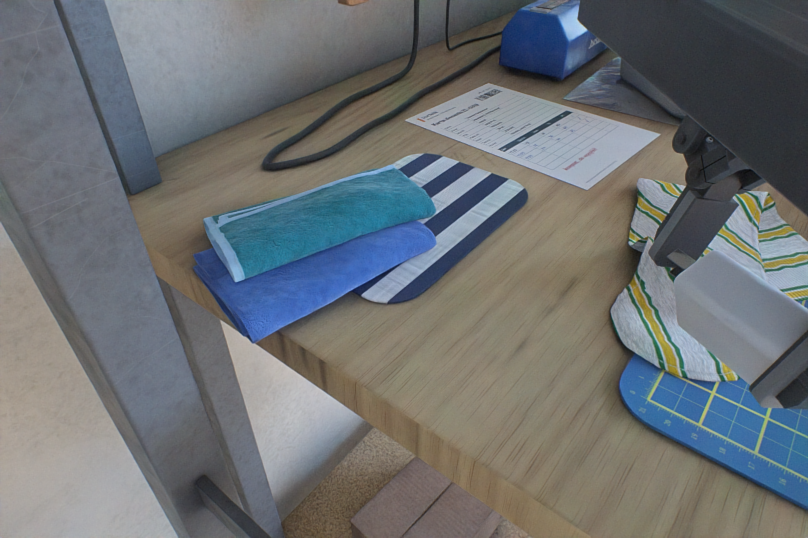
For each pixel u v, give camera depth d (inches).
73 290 8.96
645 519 9.25
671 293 13.39
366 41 26.44
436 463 11.12
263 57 22.09
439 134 21.20
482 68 27.16
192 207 17.12
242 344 27.98
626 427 10.68
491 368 11.88
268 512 31.80
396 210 14.56
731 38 4.74
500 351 12.27
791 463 9.93
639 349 12.01
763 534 9.04
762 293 7.88
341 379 11.95
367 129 21.12
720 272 8.32
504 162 19.35
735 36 4.69
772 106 4.38
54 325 19.52
